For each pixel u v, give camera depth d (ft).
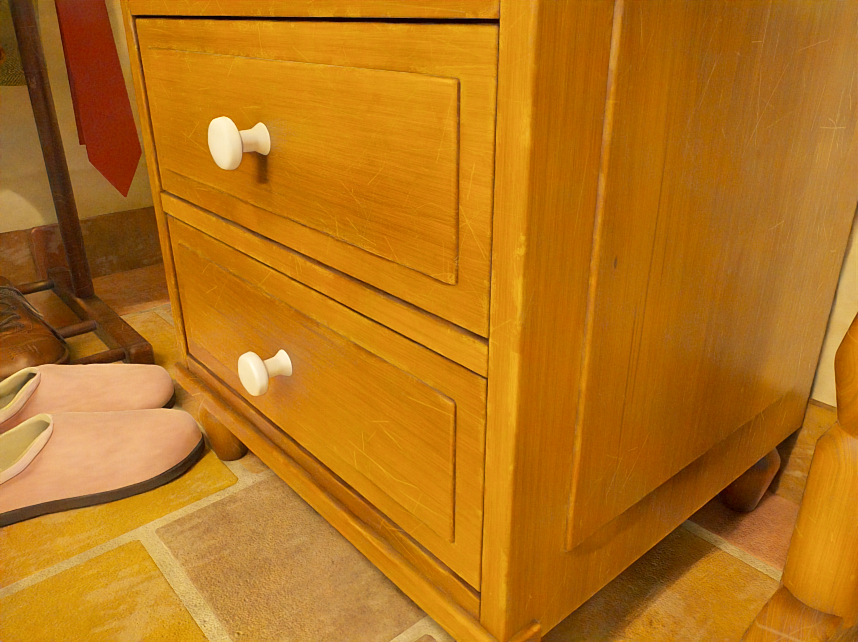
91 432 2.221
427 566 1.451
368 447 1.501
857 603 1.230
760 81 1.278
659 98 1.085
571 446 1.253
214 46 1.570
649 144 1.105
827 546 1.197
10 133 3.649
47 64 3.664
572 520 1.322
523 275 1.015
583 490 1.312
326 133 1.299
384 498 1.529
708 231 1.323
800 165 1.506
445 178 1.079
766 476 2.083
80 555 2.030
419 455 1.353
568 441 1.240
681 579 1.928
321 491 1.727
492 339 1.096
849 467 1.134
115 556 2.023
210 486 2.315
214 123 1.415
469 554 1.329
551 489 1.253
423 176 1.118
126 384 2.608
